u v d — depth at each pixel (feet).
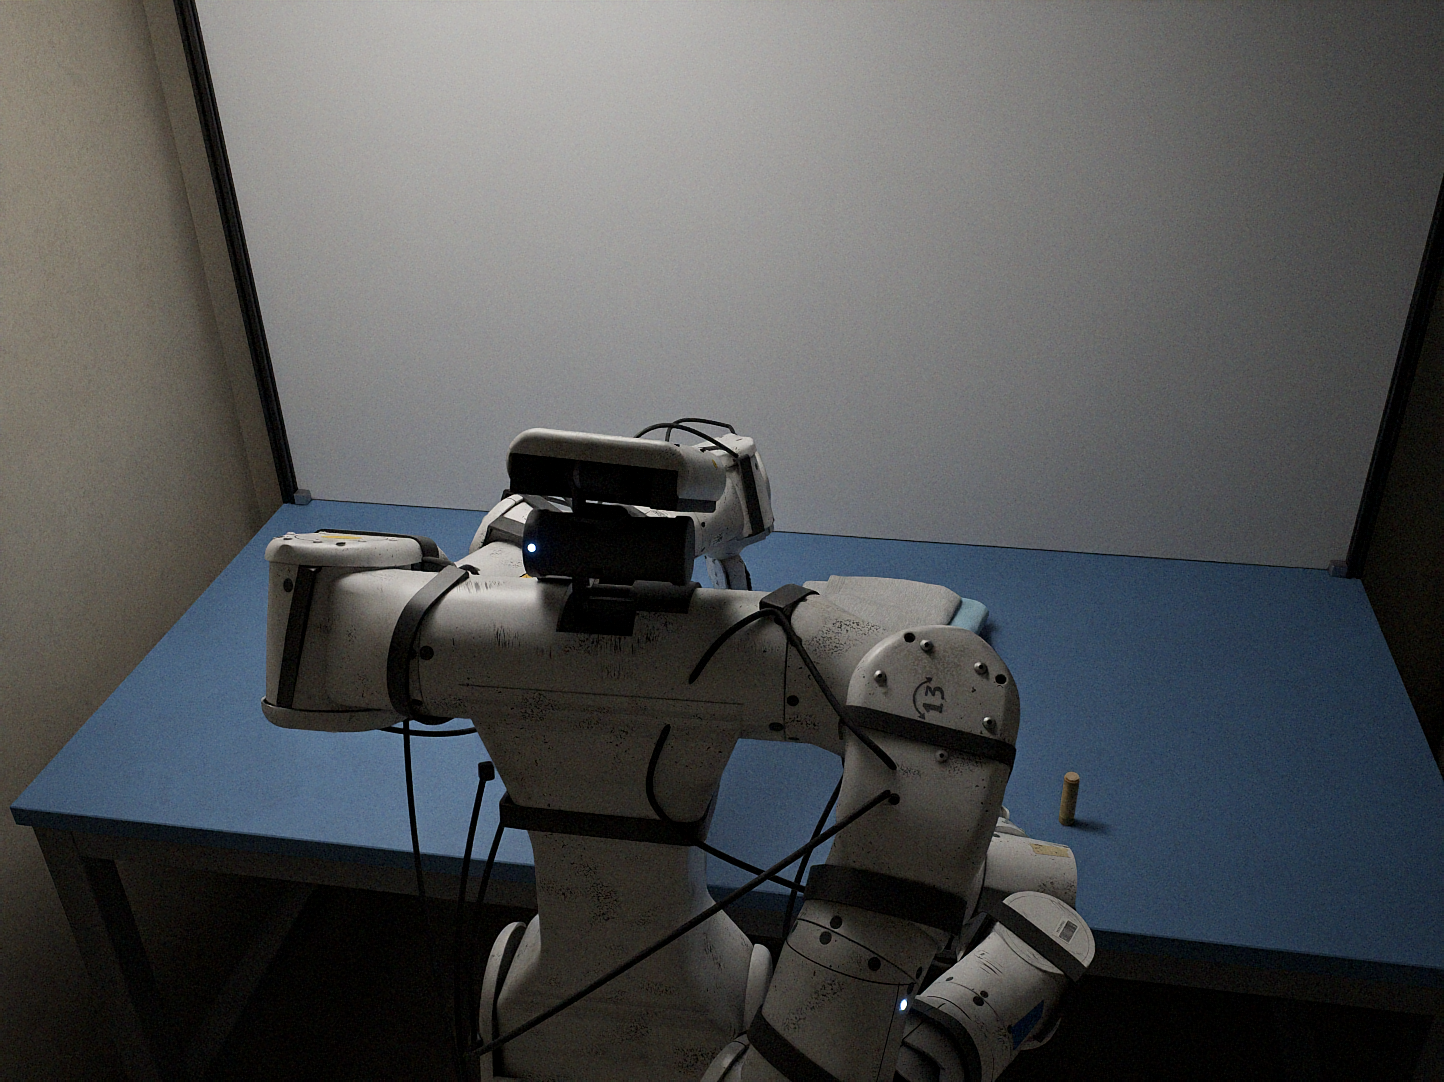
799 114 5.502
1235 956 4.322
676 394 6.250
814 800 4.911
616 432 6.409
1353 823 4.747
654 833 3.109
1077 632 5.764
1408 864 4.575
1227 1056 6.966
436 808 4.922
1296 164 5.272
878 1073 2.675
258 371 6.505
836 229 5.720
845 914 2.708
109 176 5.901
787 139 5.563
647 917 3.220
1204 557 6.209
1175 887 4.509
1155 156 5.347
